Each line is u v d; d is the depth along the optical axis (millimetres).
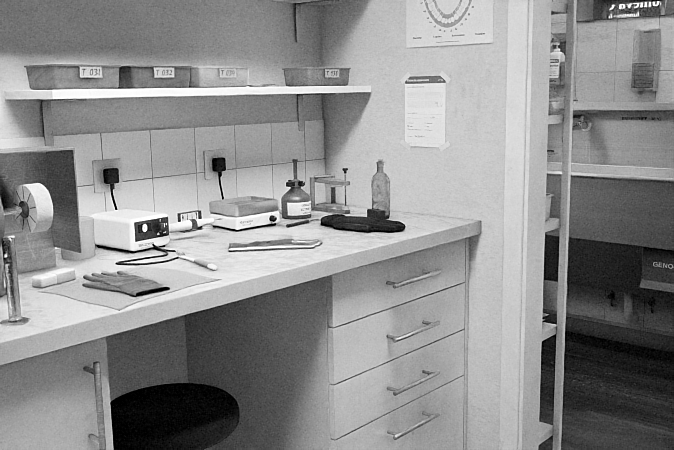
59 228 1731
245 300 2099
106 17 2007
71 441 1396
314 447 1998
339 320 1913
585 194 3501
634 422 3053
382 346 2054
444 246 2223
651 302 3778
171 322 2260
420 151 2397
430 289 2193
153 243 1924
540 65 2149
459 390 2364
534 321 2278
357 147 2561
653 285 3423
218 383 2228
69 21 1933
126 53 2061
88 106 1995
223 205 2181
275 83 2468
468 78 2250
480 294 2324
